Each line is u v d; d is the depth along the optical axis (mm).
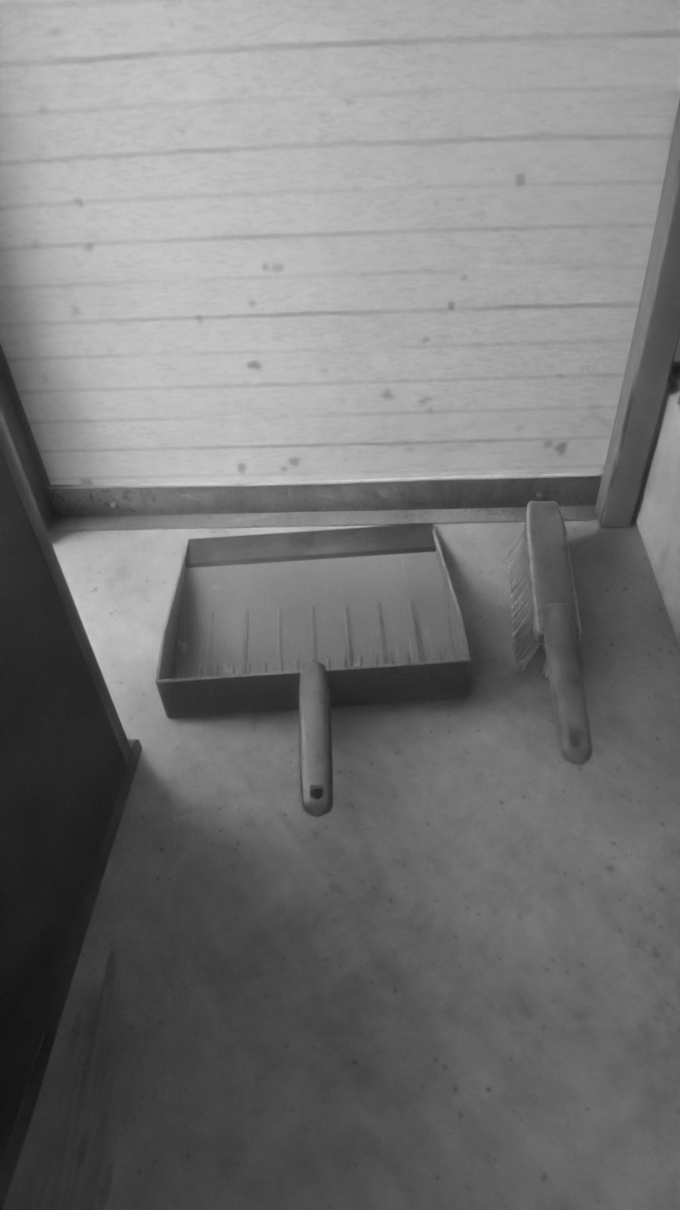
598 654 716
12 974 461
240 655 728
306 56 571
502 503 847
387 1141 474
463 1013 522
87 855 565
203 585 789
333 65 575
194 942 561
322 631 743
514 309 702
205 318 713
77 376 756
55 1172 470
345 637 737
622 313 702
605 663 709
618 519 815
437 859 594
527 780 635
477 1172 461
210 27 559
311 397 766
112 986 542
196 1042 516
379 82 582
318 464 819
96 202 646
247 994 536
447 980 536
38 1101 495
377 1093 492
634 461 766
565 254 668
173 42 566
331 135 609
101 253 675
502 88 583
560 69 573
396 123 602
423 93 587
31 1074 487
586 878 579
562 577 696
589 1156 464
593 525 829
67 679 522
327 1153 471
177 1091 497
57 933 520
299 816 622
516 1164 463
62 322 718
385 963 546
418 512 852
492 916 564
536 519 750
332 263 677
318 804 563
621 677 698
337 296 697
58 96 591
